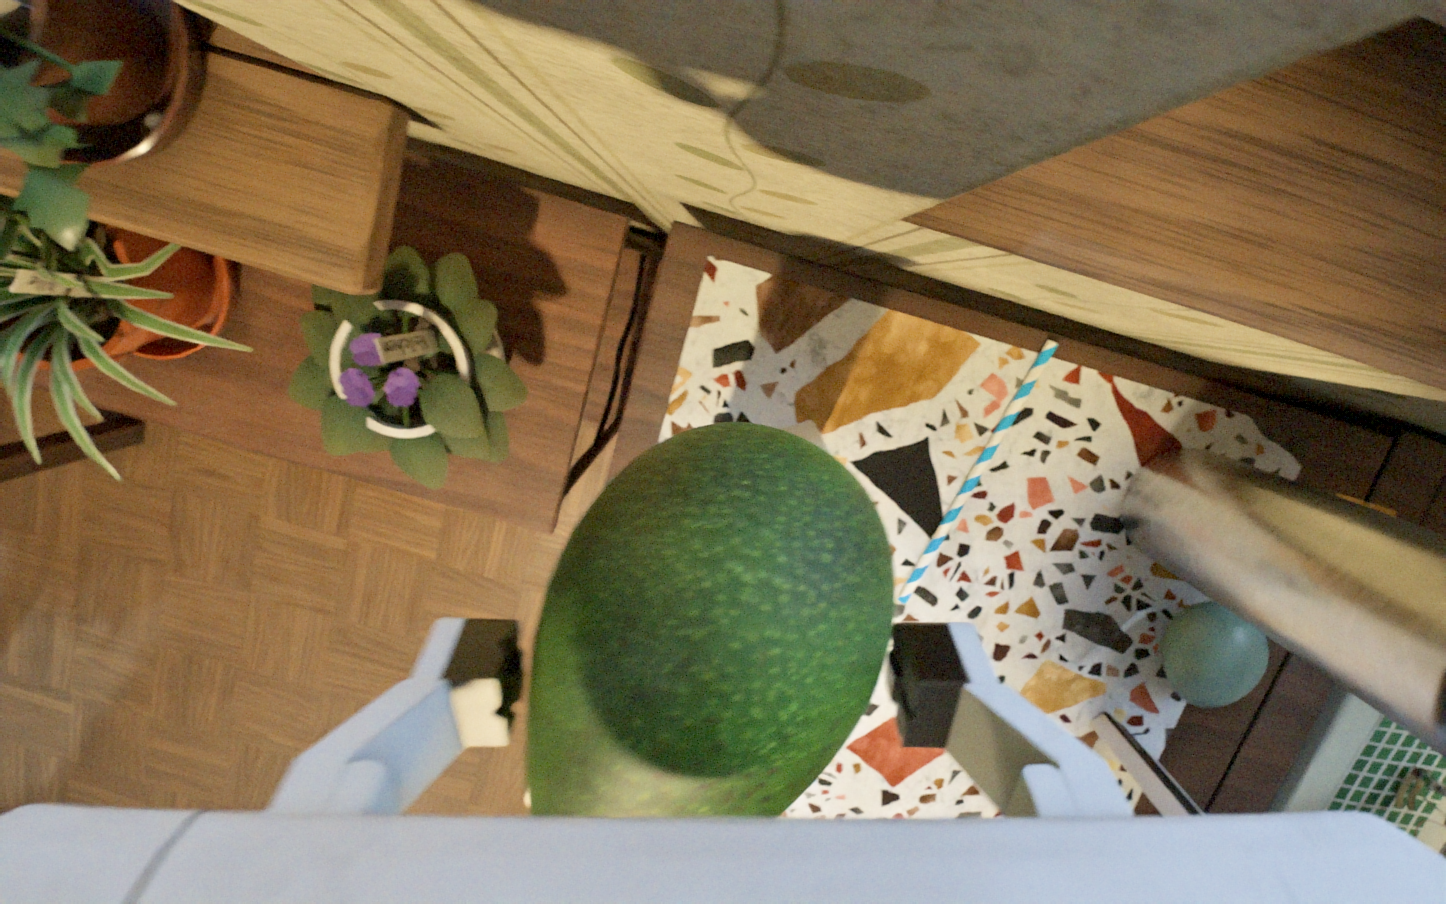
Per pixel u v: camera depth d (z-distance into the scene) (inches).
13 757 57.26
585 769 4.95
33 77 10.92
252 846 3.58
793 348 18.68
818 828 3.74
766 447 5.39
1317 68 10.15
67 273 18.53
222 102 14.29
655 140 10.17
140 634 54.35
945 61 4.28
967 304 25.07
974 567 19.93
